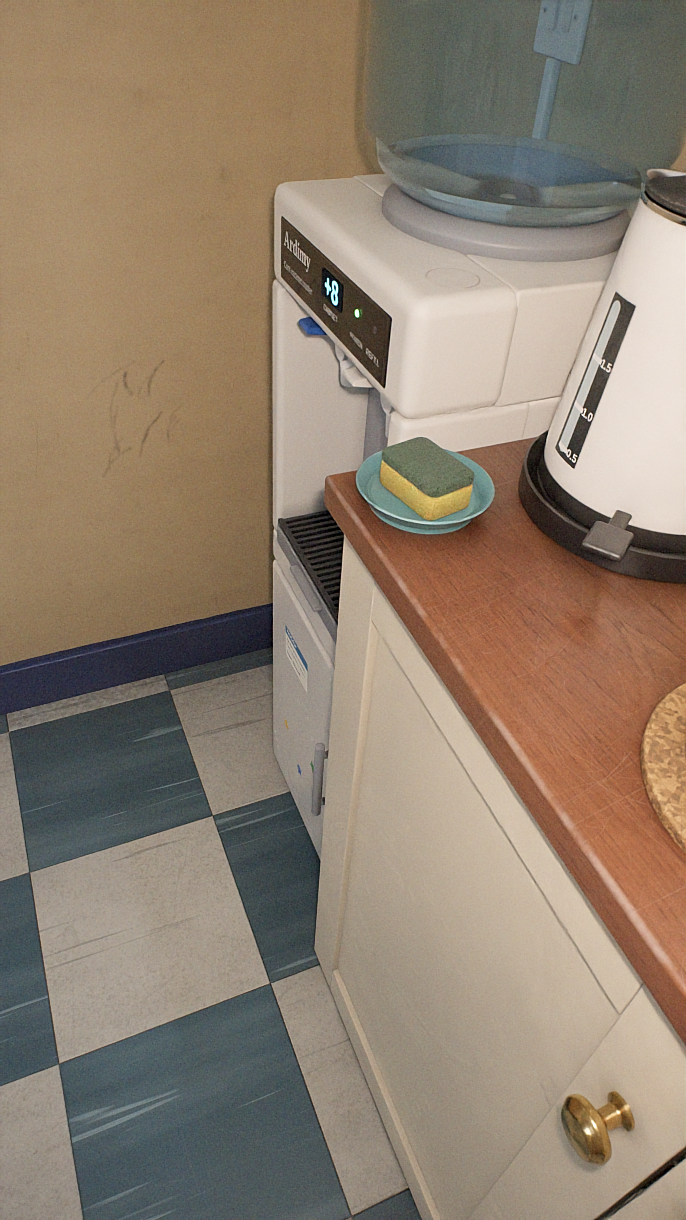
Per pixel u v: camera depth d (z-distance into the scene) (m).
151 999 1.143
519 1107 0.587
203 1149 1.010
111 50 0.926
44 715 1.510
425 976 0.722
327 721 1.027
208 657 1.620
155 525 1.380
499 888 0.536
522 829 0.470
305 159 1.088
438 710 0.545
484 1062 0.633
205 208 1.079
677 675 0.473
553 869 0.447
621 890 0.370
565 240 0.647
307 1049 1.104
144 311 1.137
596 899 0.385
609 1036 0.429
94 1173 0.985
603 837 0.390
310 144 1.078
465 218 0.653
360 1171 1.001
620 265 0.484
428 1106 0.806
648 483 0.507
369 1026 0.962
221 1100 1.052
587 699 0.456
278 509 1.026
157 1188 0.977
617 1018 0.433
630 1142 0.433
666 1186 0.408
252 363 1.254
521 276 0.624
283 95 1.026
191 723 1.514
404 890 0.724
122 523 1.351
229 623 1.581
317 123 1.064
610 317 0.492
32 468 1.225
